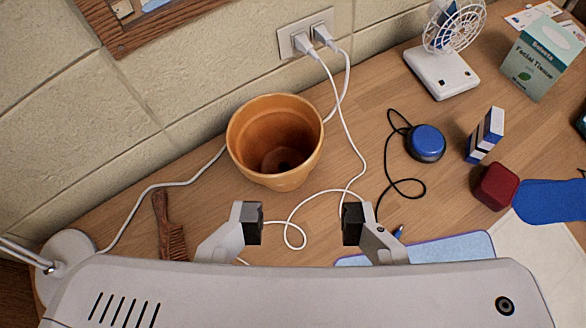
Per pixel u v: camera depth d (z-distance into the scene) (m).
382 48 0.669
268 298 0.103
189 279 0.109
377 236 0.135
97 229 0.536
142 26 0.336
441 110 0.572
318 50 0.570
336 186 0.528
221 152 0.574
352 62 0.657
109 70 0.374
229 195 0.541
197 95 0.505
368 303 0.100
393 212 0.499
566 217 0.449
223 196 0.541
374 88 0.609
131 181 0.585
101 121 0.432
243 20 0.430
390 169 0.531
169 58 0.416
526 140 0.526
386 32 0.627
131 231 0.529
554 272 0.417
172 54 0.413
